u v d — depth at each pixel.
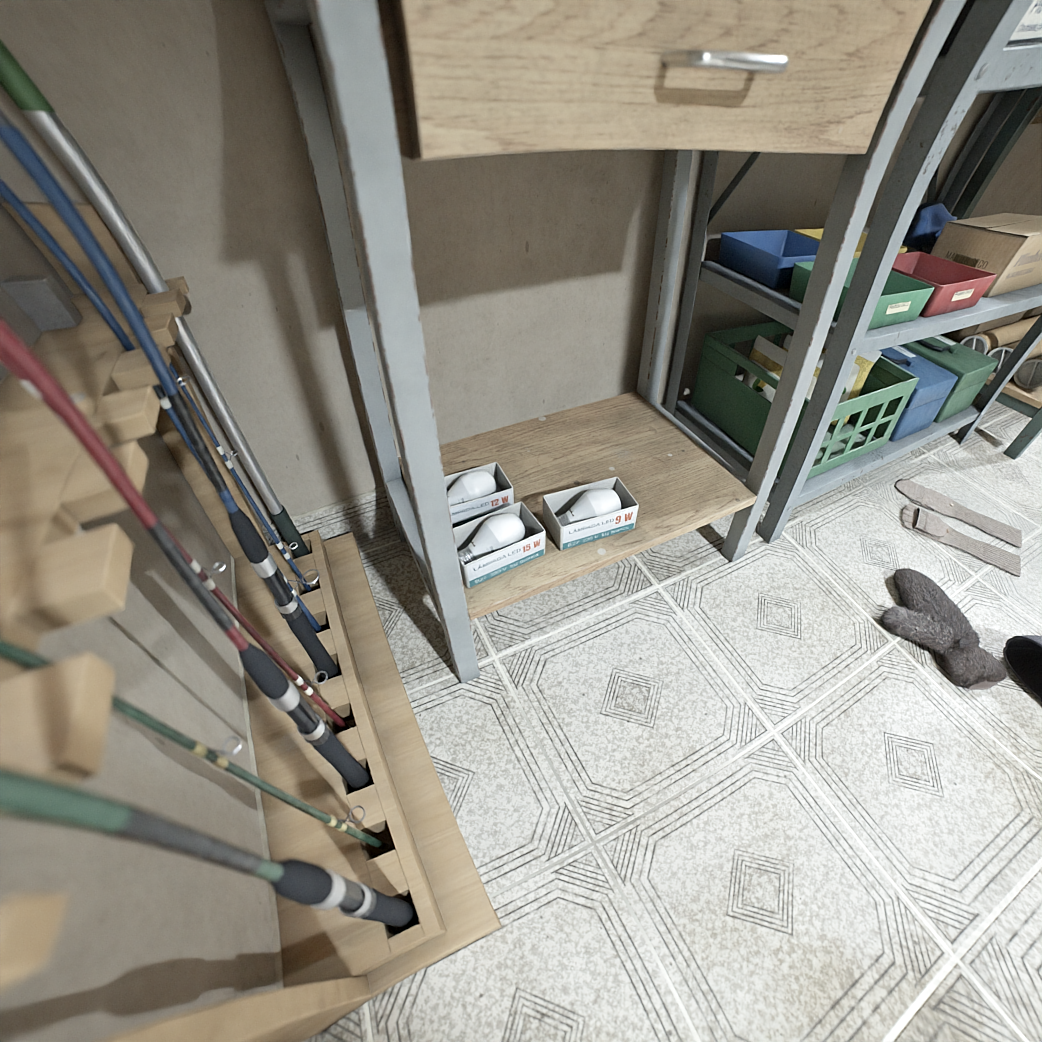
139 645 0.432
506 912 0.562
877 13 0.383
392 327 0.384
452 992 0.502
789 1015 0.489
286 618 0.588
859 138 0.456
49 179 0.268
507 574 0.728
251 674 0.376
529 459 0.914
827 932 0.539
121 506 0.269
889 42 0.405
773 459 0.796
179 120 0.497
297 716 0.442
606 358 1.034
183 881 0.365
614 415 1.017
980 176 1.129
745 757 0.706
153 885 0.334
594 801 0.667
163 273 0.576
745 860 0.601
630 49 0.318
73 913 0.274
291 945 0.458
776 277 0.833
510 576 0.725
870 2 0.375
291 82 0.475
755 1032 0.480
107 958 0.285
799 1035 0.480
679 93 0.353
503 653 0.840
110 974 0.285
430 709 0.764
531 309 0.881
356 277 0.647
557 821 0.647
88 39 0.447
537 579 0.722
